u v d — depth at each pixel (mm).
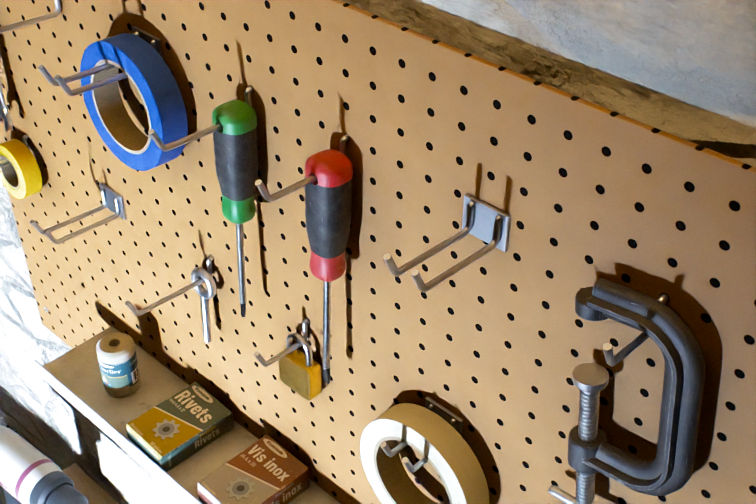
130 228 1059
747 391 593
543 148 618
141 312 926
